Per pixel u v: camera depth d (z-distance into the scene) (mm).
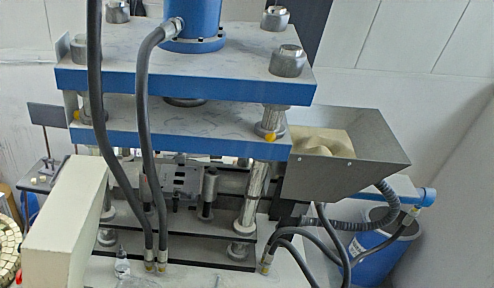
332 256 1102
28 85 2159
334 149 999
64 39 779
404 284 2412
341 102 1979
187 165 1283
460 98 1877
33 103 2036
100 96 623
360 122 1040
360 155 955
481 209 1833
